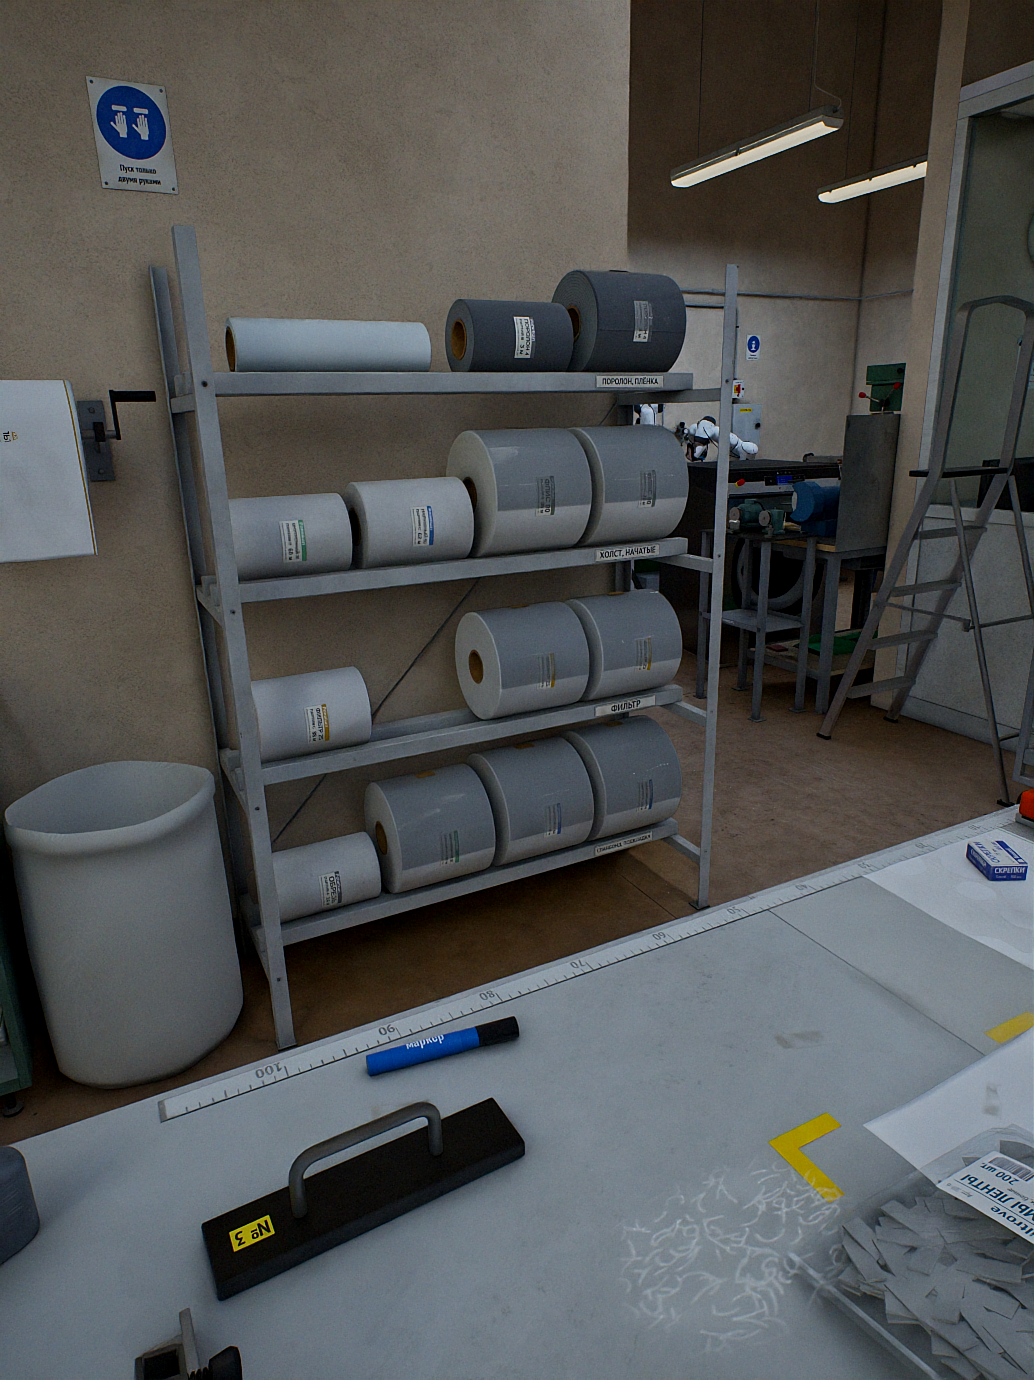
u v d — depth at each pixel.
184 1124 0.677
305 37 1.903
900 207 7.164
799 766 3.500
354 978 2.235
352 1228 0.574
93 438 1.735
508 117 2.147
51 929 1.750
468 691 2.292
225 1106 0.694
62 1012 1.815
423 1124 0.672
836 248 7.390
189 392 1.681
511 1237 0.577
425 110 2.055
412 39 2.002
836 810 3.107
